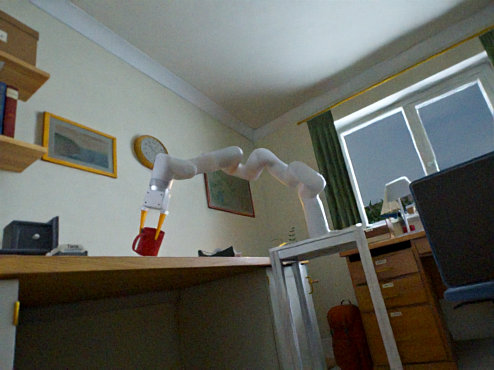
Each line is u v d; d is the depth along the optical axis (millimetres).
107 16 1672
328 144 2621
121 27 1750
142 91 1945
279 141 3022
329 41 2179
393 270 1613
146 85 1996
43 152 1080
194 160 1227
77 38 1627
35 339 1071
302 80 2527
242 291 1439
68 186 1340
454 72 2384
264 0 1773
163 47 1938
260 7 1811
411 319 1531
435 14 2142
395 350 994
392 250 2185
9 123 1027
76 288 872
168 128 2057
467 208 981
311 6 1876
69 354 1147
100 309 1255
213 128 2572
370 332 1620
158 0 1646
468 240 977
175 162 1074
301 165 1304
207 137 2447
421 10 2083
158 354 1472
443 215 1023
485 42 2129
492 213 940
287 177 1328
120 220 1516
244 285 1439
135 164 1710
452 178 1010
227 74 2283
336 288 2478
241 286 1447
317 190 1302
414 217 2234
